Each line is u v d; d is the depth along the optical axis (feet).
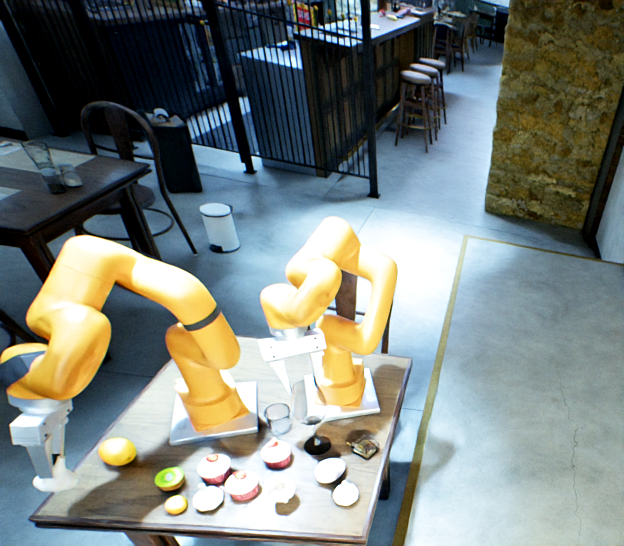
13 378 2.468
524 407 6.647
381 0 23.655
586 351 8.026
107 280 2.659
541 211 14.839
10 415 6.208
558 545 5.105
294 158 13.187
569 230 15.123
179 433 3.747
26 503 5.423
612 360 7.986
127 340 7.626
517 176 14.124
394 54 20.126
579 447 6.281
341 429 4.183
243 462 3.733
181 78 14.567
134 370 7.197
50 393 2.486
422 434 5.871
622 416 6.943
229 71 11.642
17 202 5.765
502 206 14.717
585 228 14.693
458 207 14.635
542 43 11.812
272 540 3.409
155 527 3.223
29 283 8.143
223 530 3.299
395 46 20.062
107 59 12.015
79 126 13.095
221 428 3.864
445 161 17.702
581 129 13.236
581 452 6.220
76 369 2.536
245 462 3.737
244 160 13.127
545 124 13.104
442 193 15.229
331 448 4.008
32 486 5.580
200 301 2.948
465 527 5.035
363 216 12.784
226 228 9.827
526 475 5.738
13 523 5.236
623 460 6.270
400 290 10.415
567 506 5.518
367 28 11.067
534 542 5.072
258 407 4.175
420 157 17.446
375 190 13.760
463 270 9.254
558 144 13.509
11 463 5.734
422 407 7.874
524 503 5.424
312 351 3.495
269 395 4.304
